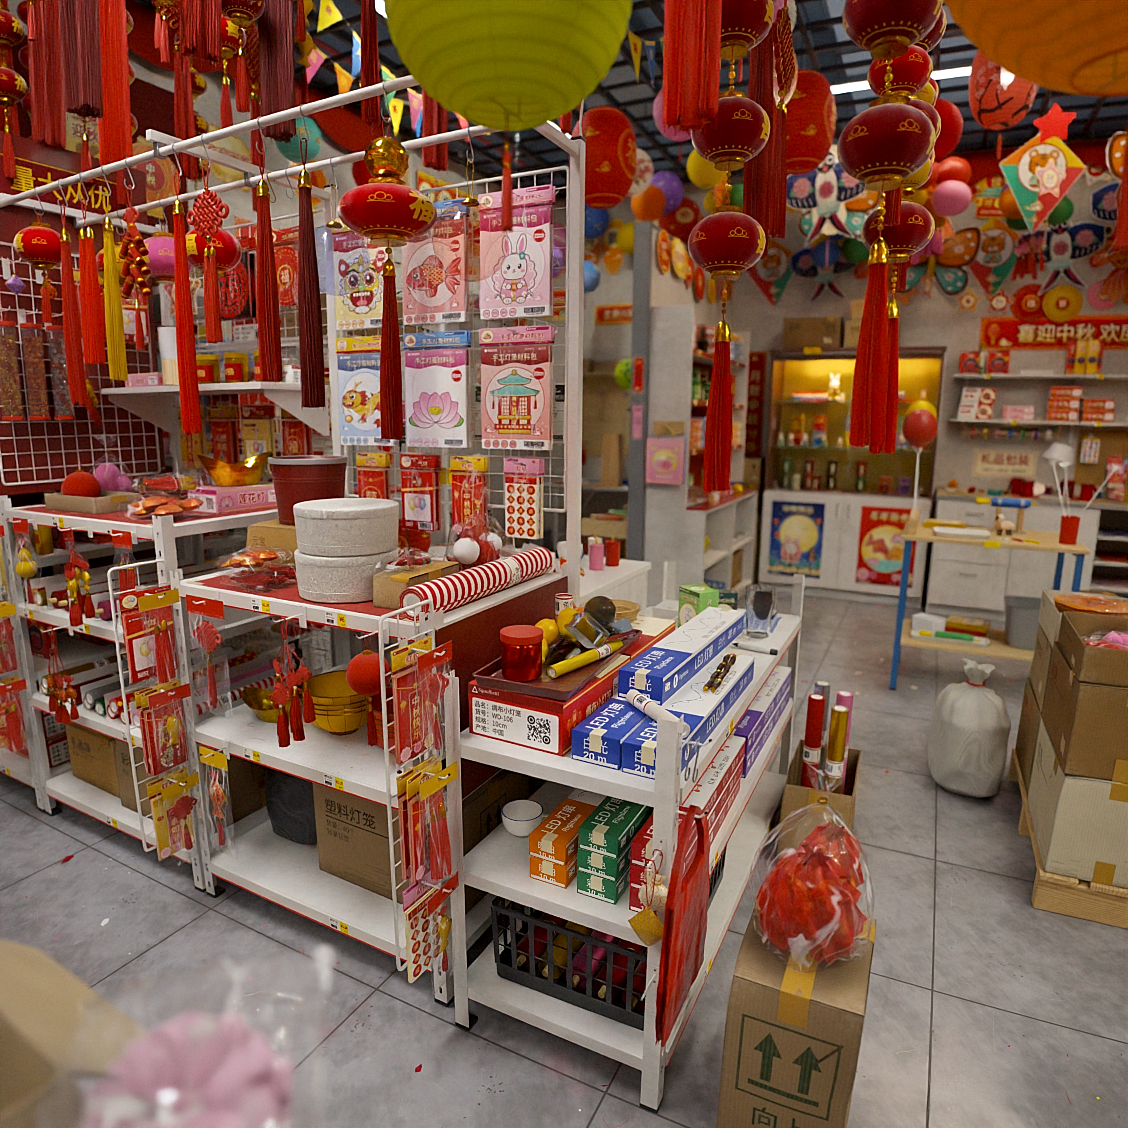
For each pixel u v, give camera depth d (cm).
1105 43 64.2
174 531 185.1
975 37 74.5
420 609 149.1
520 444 197.2
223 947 180.6
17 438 222.8
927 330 531.3
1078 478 501.5
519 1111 137.6
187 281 171.3
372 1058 149.2
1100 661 181.8
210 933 185.5
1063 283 486.7
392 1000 165.3
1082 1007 160.5
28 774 242.1
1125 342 475.7
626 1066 148.3
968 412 514.6
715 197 457.9
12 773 245.6
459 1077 145.1
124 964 173.0
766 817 224.1
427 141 164.5
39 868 209.4
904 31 112.4
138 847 222.6
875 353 123.7
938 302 524.7
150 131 165.2
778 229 186.2
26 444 225.4
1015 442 517.4
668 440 429.4
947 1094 139.8
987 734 248.4
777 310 577.8
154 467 266.4
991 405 507.3
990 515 481.2
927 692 360.8
